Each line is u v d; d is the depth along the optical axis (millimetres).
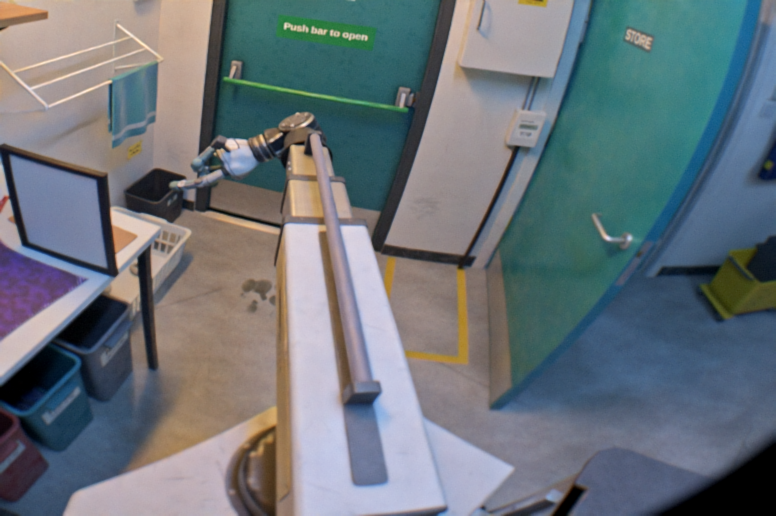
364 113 1895
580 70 1476
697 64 744
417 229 1834
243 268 1741
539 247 1269
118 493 154
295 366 238
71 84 1512
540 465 574
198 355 1176
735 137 1313
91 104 1643
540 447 653
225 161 740
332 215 426
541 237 1294
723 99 637
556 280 1022
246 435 242
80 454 643
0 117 1189
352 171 1949
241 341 1274
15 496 403
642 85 981
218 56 2007
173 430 809
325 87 1930
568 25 1541
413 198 1820
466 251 1743
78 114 1570
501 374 970
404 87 1821
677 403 651
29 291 651
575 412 773
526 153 1647
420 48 1786
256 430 249
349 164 1948
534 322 999
